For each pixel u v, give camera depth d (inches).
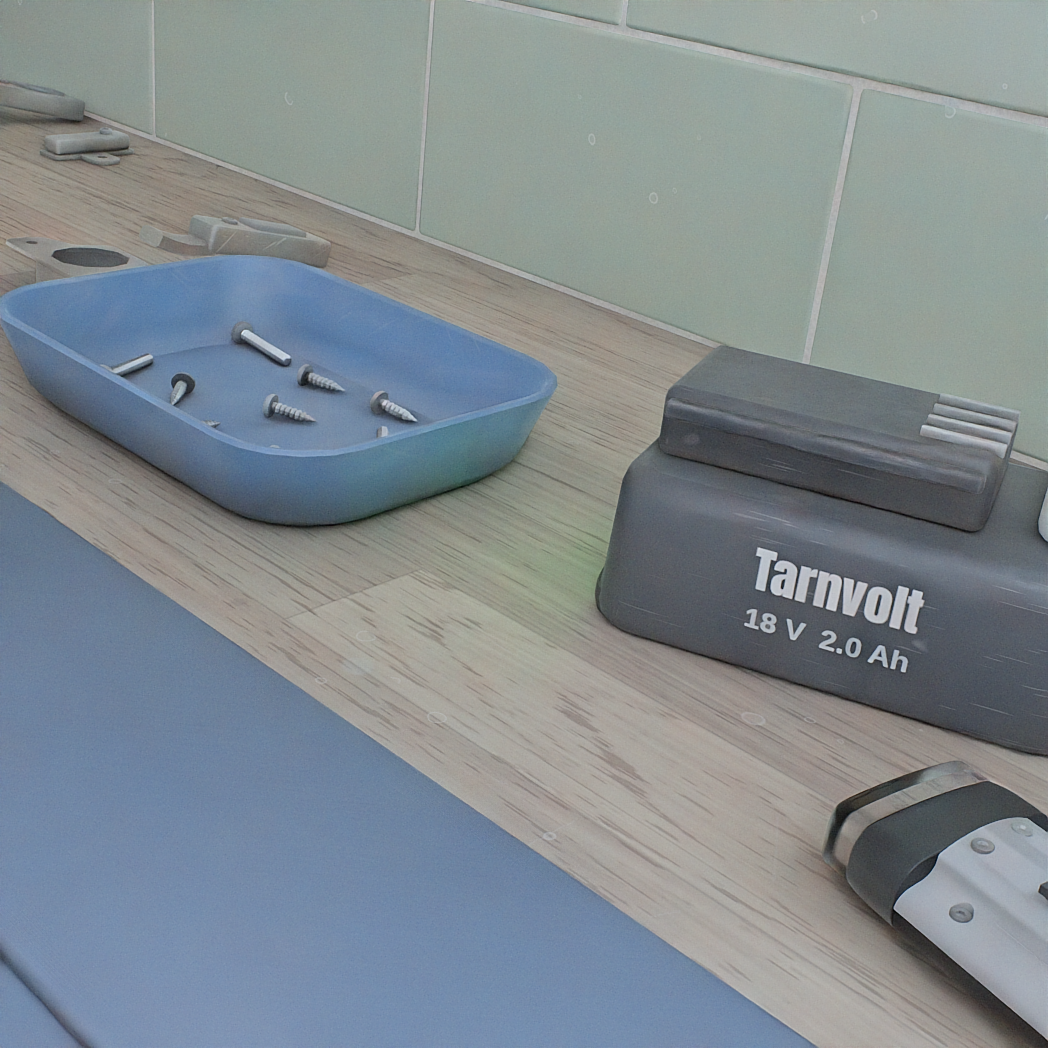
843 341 19.49
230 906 8.49
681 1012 8.08
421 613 13.24
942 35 17.45
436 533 14.74
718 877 10.27
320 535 14.44
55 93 29.92
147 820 9.11
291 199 26.42
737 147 19.87
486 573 14.07
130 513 14.46
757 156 19.68
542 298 22.44
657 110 20.64
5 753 9.59
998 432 12.36
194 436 14.01
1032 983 8.91
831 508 12.40
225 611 12.92
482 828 9.38
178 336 18.47
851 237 19.01
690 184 20.57
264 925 8.37
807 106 18.96
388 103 24.45
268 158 27.08
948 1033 9.12
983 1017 9.28
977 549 11.94
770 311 20.17
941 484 11.95
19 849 8.75
